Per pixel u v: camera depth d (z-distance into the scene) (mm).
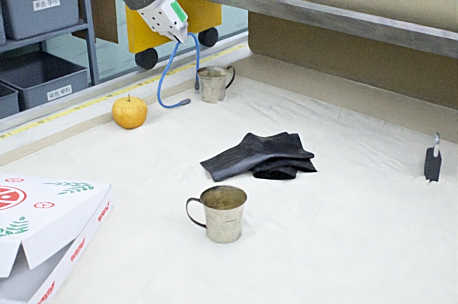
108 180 1222
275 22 1732
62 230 934
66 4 2842
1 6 2685
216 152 1321
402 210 1120
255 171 1219
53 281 912
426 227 1079
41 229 872
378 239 1046
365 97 1573
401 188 1190
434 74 1475
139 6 1332
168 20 1372
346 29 1342
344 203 1146
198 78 1562
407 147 1336
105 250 1026
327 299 920
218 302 916
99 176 1236
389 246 1032
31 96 2849
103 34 3272
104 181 1219
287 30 1715
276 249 1026
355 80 1648
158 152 1322
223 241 1036
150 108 1519
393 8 1231
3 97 2736
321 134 1392
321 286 946
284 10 1387
